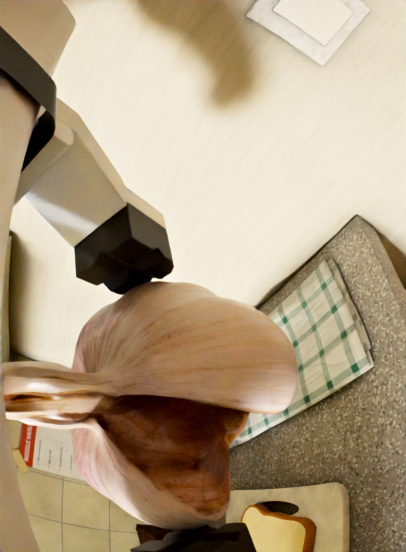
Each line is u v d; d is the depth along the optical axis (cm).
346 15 18.2
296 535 22.6
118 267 7.0
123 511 50.1
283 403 5.2
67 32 5.4
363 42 21.0
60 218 6.6
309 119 27.5
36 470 46.0
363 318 30.4
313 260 40.5
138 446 5.2
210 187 33.1
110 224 6.6
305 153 30.3
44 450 49.8
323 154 30.3
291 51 22.4
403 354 24.6
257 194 33.9
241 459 38.5
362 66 22.9
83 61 21.8
